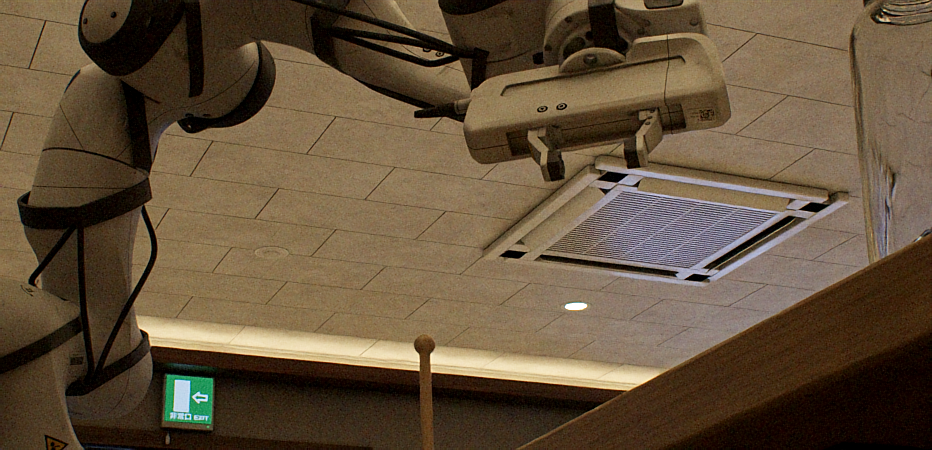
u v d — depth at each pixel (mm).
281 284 6142
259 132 4809
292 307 6413
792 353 491
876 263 458
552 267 5911
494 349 7027
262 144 4893
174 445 6630
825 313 478
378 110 4678
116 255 1560
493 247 5730
